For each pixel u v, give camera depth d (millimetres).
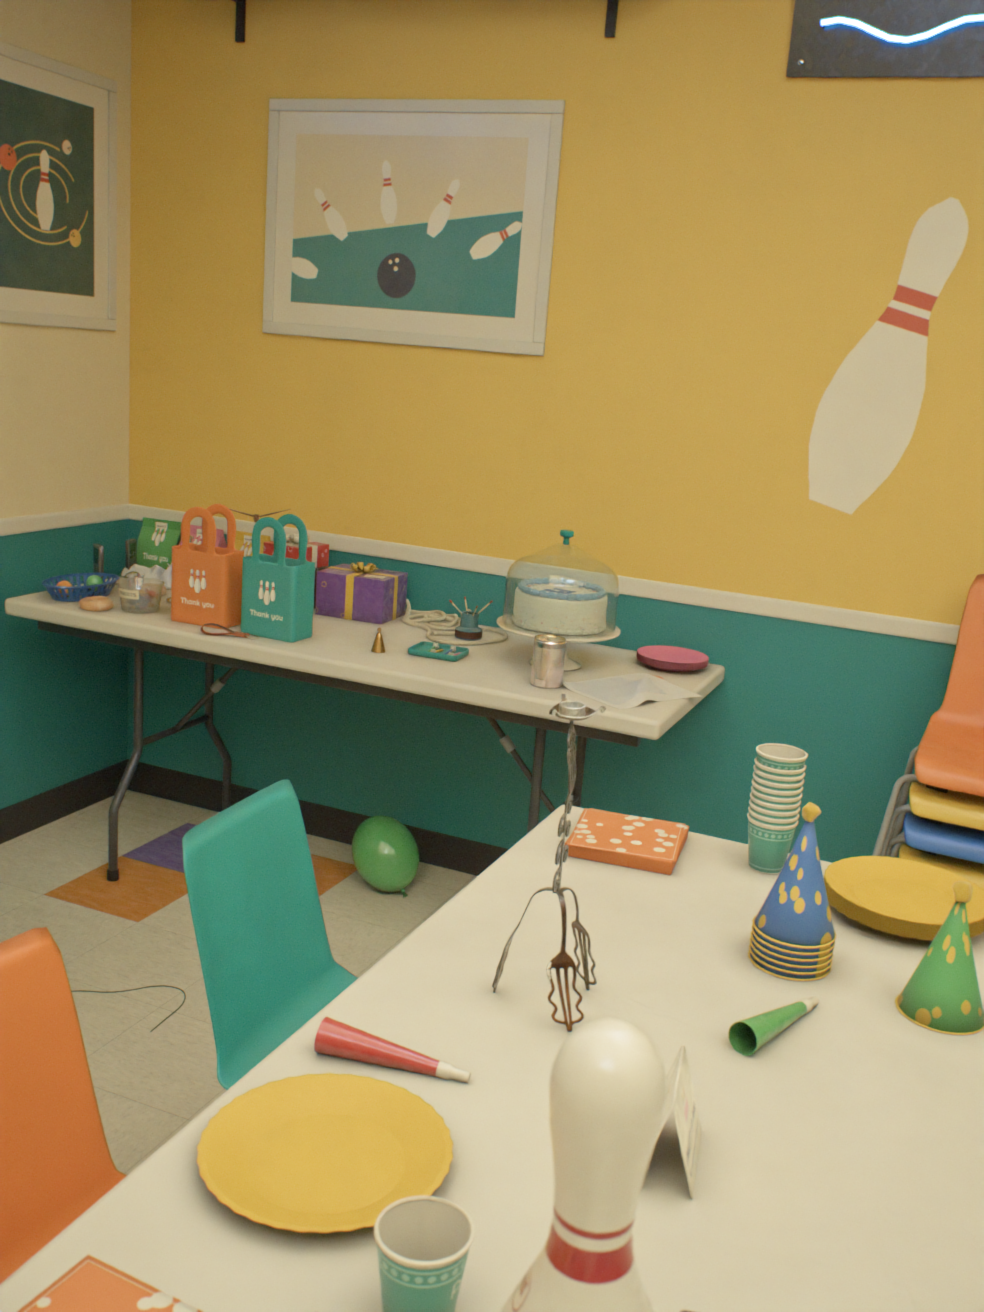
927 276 2838
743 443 3070
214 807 3913
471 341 3275
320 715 3699
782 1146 1217
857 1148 1223
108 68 3440
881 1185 1170
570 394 3214
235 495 3663
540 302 3183
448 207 3235
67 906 3199
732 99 2925
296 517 3081
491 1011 1421
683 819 3323
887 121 2808
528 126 3114
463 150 3190
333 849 3695
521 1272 1021
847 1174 1182
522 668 2987
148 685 3924
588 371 3184
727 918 1714
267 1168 1120
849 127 2841
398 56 3215
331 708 3680
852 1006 1501
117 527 3787
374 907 3338
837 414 2972
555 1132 677
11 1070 1378
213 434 3652
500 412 3297
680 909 1730
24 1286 962
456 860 3613
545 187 3121
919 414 2903
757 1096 1297
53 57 3253
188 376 3646
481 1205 1097
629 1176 672
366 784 3685
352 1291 985
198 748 3897
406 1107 1206
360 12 3231
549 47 3063
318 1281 993
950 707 2840
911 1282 1046
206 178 3496
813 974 1558
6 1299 948
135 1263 996
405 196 3274
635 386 3146
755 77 2896
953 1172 1198
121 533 3809
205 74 3435
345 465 3505
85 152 3403
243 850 1848
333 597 3353
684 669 3051
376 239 3329
